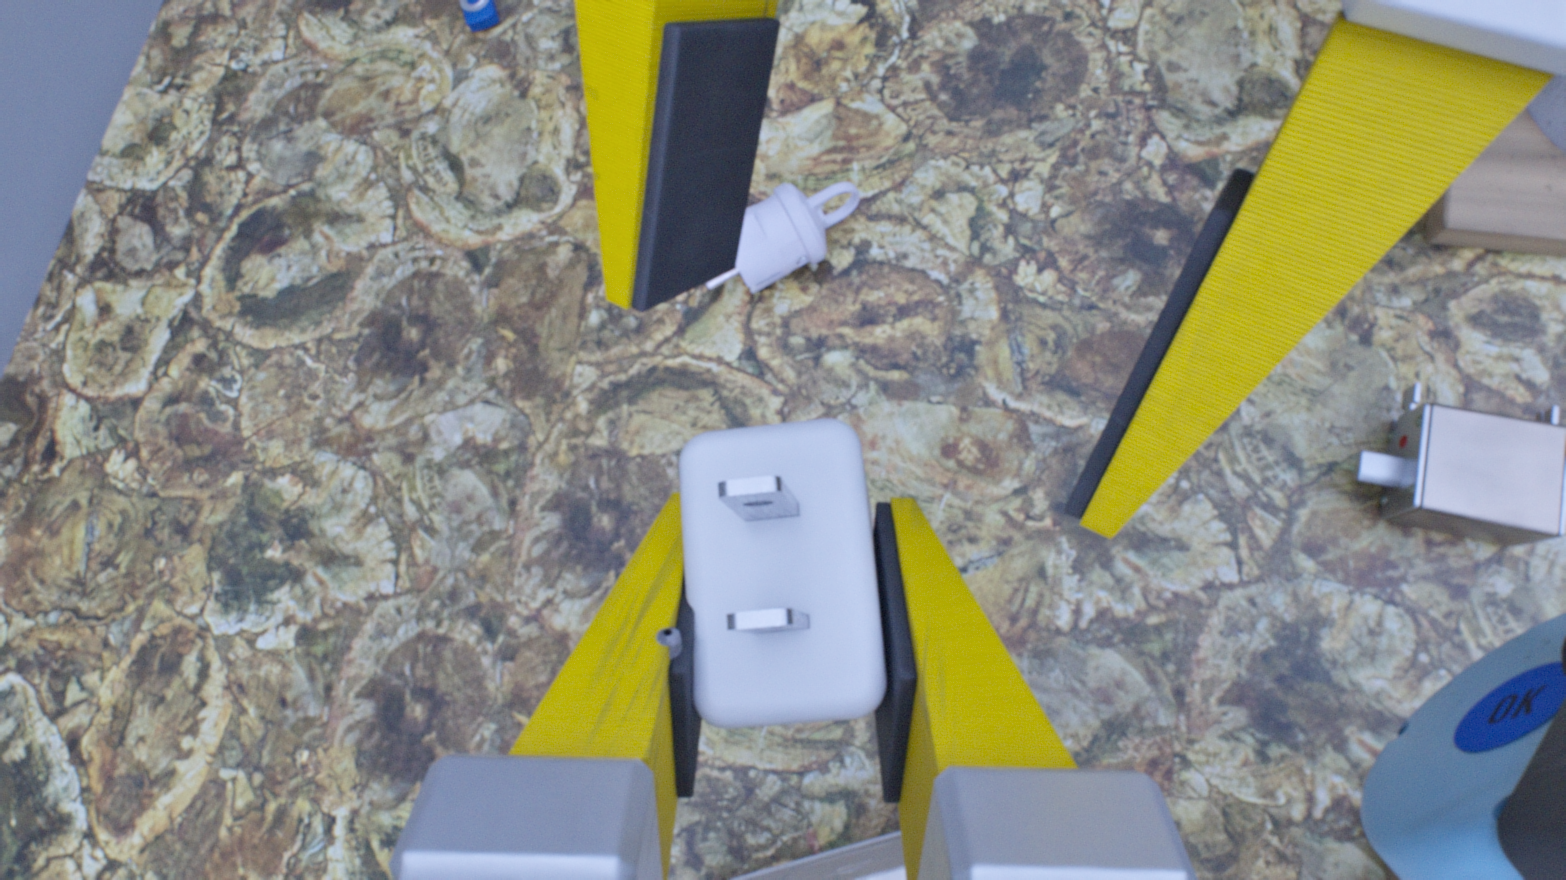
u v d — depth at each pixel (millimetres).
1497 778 177
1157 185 417
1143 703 362
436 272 473
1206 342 73
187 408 478
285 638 434
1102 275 411
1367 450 372
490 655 414
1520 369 370
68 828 427
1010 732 83
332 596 435
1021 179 430
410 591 429
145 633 447
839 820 370
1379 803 204
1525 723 185
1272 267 68
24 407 497
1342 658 354
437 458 445
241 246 500
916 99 451
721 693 97
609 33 89
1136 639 368
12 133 561
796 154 454
